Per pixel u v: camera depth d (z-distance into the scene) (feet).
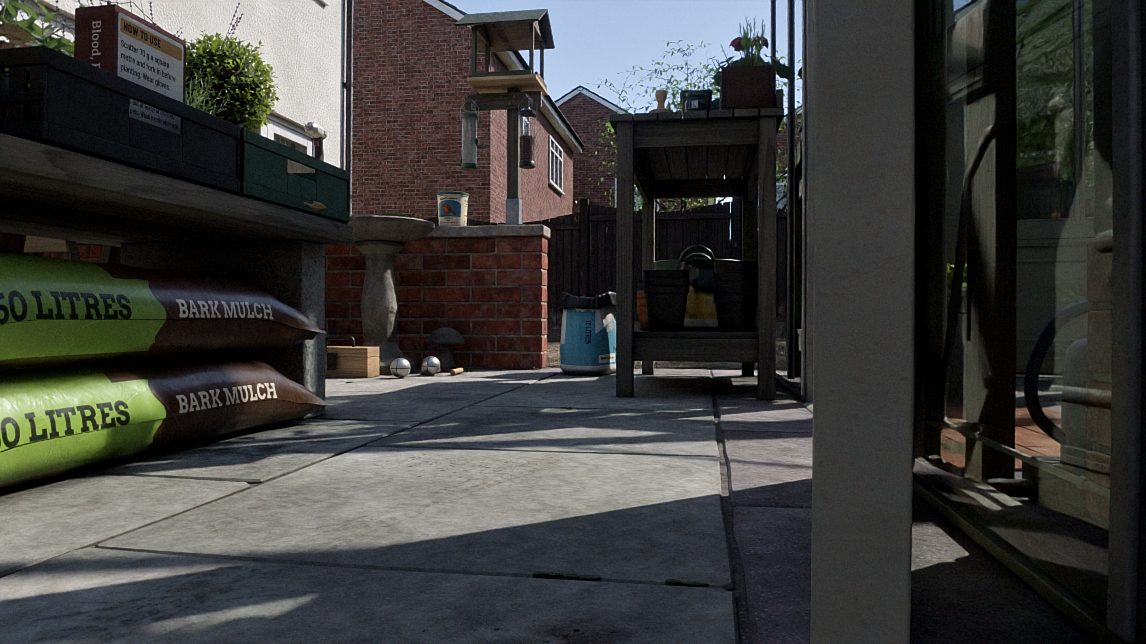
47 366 3.246
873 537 0.913
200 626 1.731
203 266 5.400
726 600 1.919
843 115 0.922
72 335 3.179
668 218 31.771
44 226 4.499
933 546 2.378
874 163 0.910
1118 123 1.544
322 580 2.051
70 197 3.422
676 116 6.849
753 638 1.718
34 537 2.424
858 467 0.919
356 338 11.279
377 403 6.411
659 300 7.125
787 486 3.257
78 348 3.252
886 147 0.905
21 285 2.950
